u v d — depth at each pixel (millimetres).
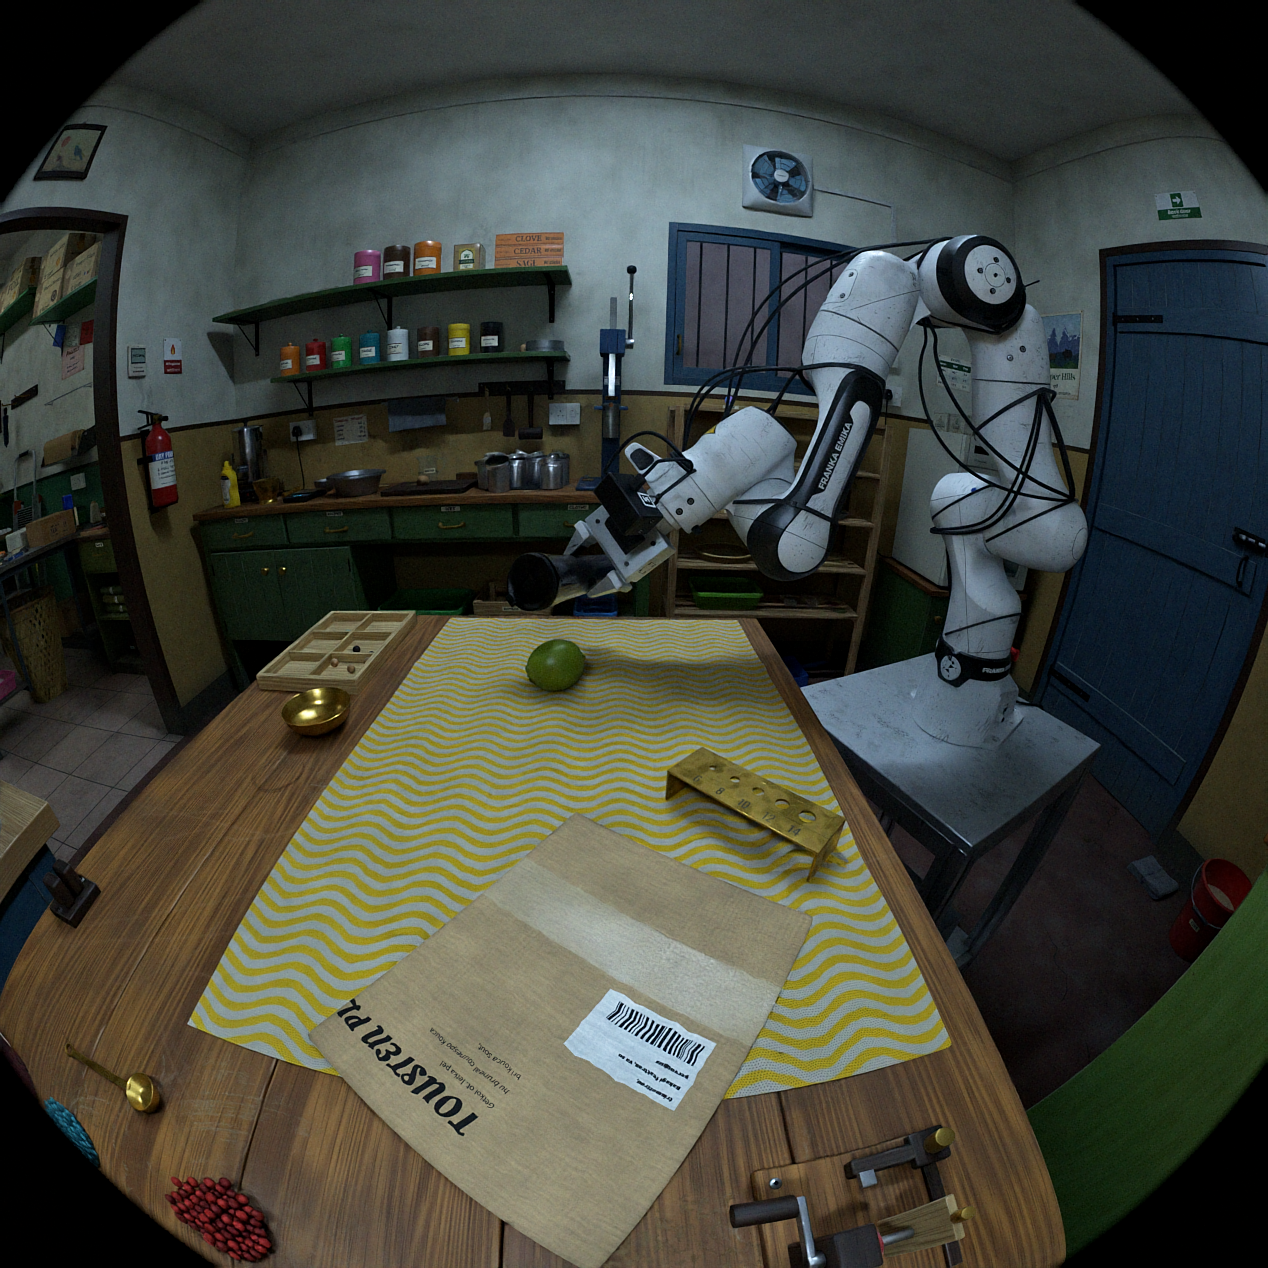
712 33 1124
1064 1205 112
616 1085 226
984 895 1178
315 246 1668
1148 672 1350
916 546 2073
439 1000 266
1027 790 592
